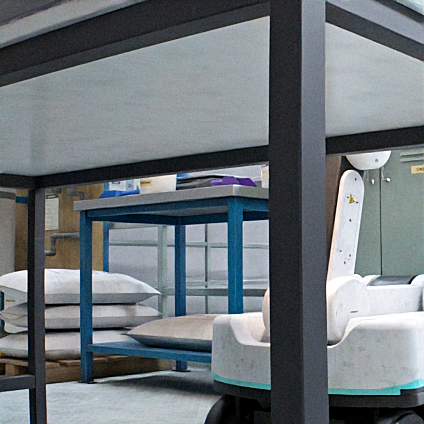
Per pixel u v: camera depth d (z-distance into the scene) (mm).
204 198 2985
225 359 1823
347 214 1835
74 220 4485
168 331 3225
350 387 1638
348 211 1839
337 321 1722
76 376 3458
